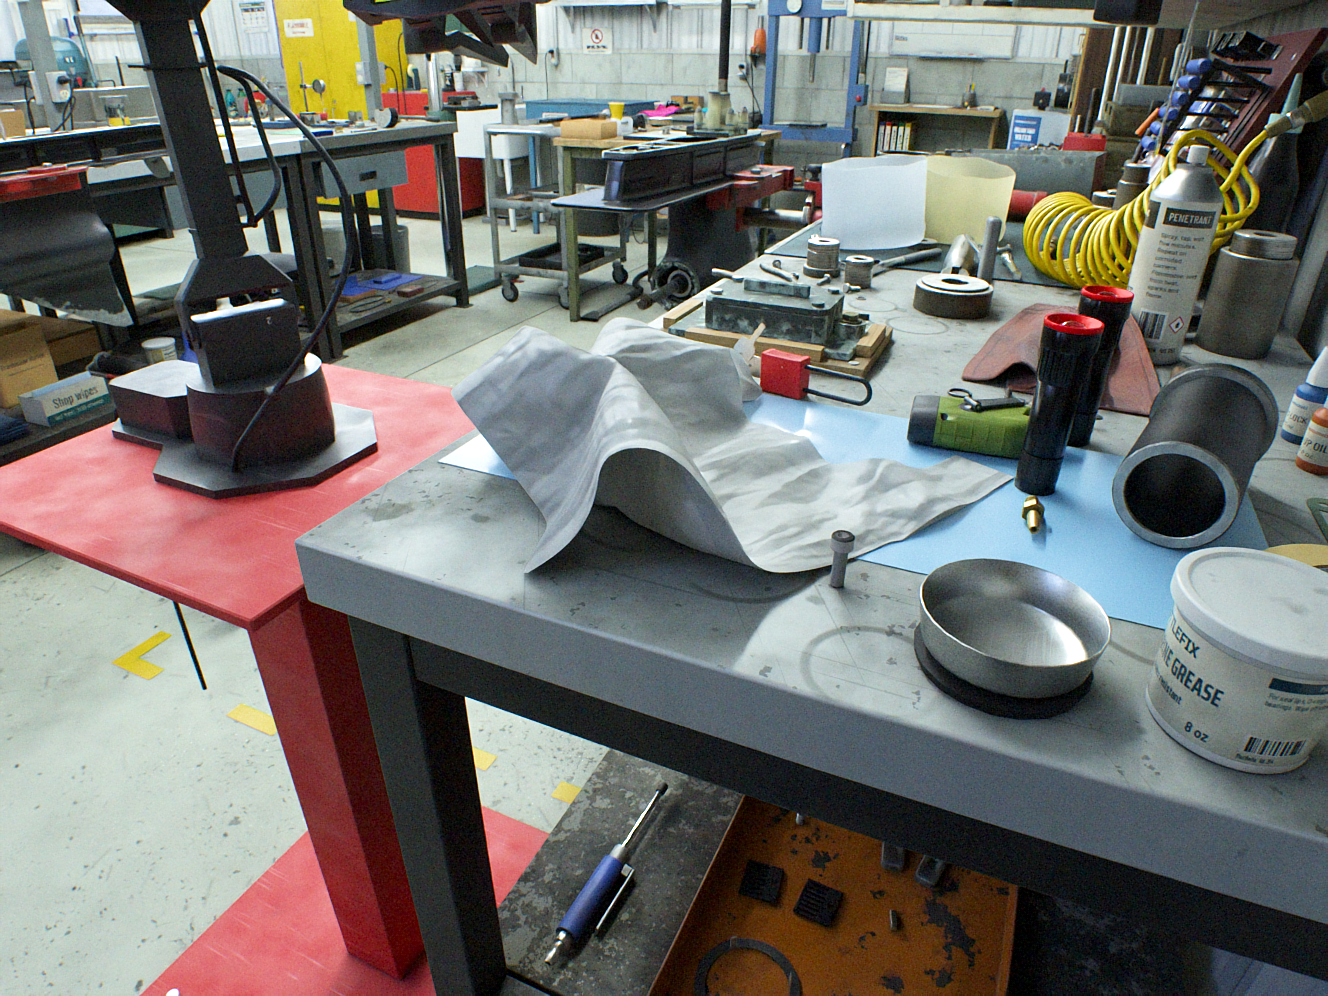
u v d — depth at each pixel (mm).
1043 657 404
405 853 652
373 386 967
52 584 2019
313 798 1002
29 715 1608
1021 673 362
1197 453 474
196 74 684
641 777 991
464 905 668
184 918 1231
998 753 362
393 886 1082
